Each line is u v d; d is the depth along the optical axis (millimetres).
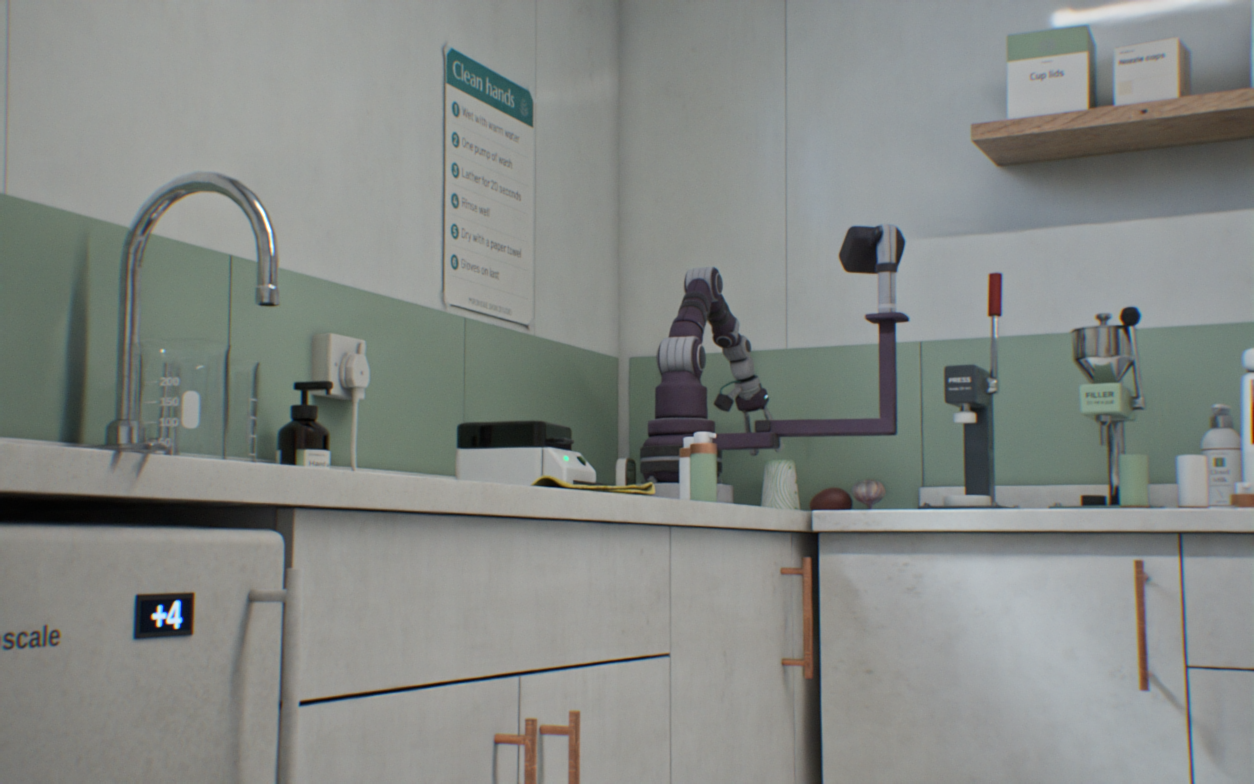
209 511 1349
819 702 2486
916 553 2353
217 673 1202
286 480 1275
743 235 3163
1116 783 2215
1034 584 2281
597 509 1771
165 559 1156
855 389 3036
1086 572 2253
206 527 1296
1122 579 2233
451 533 1532
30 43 1878
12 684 1031
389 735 1427
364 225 2457
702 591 2085
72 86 1932
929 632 2336
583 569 1779
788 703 2360
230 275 2165
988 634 2301
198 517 1353
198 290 2105
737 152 3184
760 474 3100
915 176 3028
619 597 1860
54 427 1876
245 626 1232
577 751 1656
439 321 2632
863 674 2371
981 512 2300
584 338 3117
